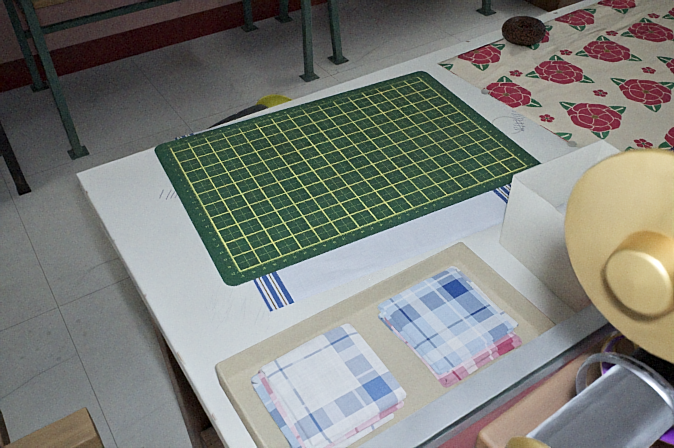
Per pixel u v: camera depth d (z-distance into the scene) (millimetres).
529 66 1062
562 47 1110
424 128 930
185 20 2708
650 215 192
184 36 2747
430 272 716
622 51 1097
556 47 1110
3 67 2418
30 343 1588
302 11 2340
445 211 800
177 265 736
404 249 751
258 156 884
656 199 189
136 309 1664
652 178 188
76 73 2567
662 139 907
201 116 2330
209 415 607
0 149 1894
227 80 2517
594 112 959
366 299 675
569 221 223
